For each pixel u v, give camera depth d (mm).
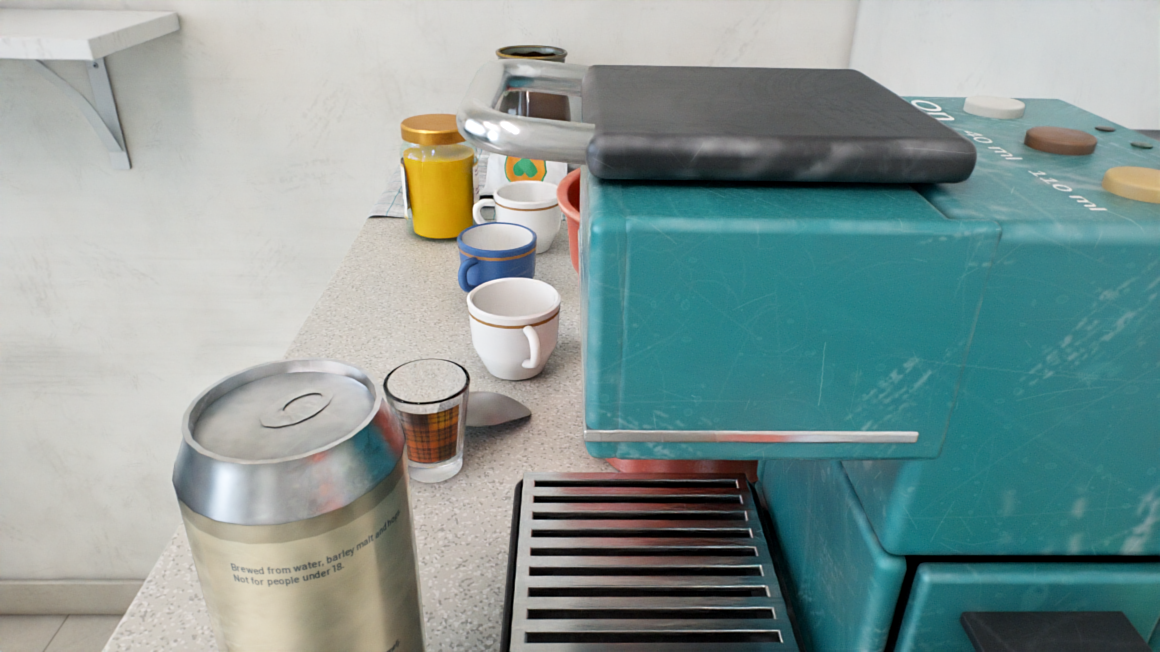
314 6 1049
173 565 407
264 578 225
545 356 558
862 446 222
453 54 1080
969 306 202
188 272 1217
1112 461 226
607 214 193
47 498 1407
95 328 1257
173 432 1349
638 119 219
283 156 1139
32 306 1237
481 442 503
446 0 1049
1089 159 244
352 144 1133
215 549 224
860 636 261
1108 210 204
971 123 281
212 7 1047
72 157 1133
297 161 1142
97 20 964
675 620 309
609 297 199
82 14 1004
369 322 638
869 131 213
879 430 219
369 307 660
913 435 219
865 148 207
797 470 331
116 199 1162
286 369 261
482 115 211
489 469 479
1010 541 239
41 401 1316
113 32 899
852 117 226
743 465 455
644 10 1060
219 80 1089
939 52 830
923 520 235
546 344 552
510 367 552
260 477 216
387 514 240
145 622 375
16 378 1295
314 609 233
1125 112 553
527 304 589
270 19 1055
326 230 1191
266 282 1227
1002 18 710
